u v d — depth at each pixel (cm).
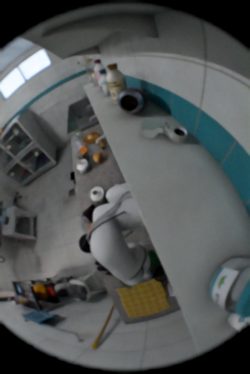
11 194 236.5
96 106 40.3
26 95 119.3
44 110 169.0
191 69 11.9
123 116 32.5
